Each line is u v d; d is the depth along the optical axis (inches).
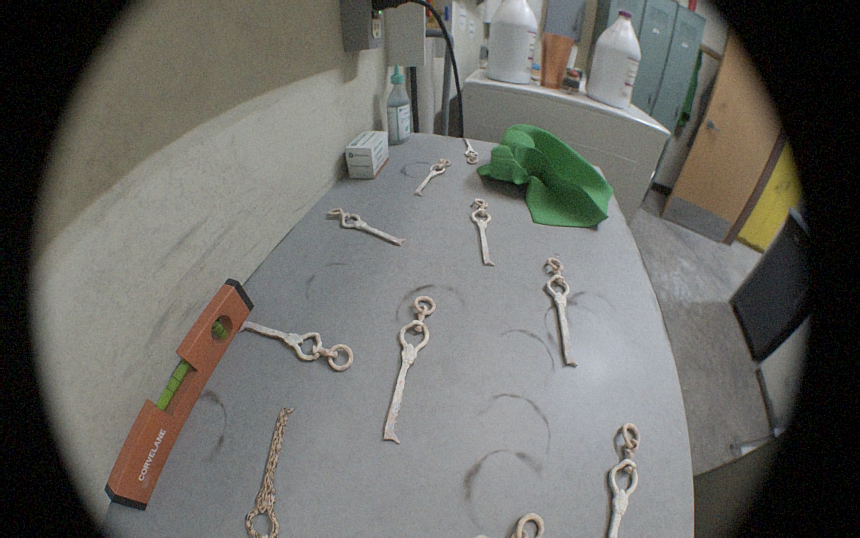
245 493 6.03
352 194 16.43
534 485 6.35
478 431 7.50
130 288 6.13
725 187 59.75
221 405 7.73
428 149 21.13
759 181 50.21
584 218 14.36
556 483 6.30
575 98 25.58
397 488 6.49
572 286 11.20
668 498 5.25
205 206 8.69
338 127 16.21
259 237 12.08
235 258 10.84
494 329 9.87
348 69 15.20
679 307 53.26
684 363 43.23
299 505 6.03
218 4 5.80
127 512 4.51
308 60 11.62
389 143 22.26
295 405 7.99
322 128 14.68
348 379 8.65
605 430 7.12
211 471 6.27
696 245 70.88
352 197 16.18
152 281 6.98
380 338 9.70
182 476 5.95
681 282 59.00
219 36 6.56
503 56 26.14
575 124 27.14
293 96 11.60
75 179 3.57
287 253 12.88
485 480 6.57
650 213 82.44
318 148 14.87
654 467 6.02
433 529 5.77
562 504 5.89
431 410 7.98
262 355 9.15
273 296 11.03
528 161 15.66
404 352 9.07
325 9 11.11
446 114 27.12
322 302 10.80
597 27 61.70
